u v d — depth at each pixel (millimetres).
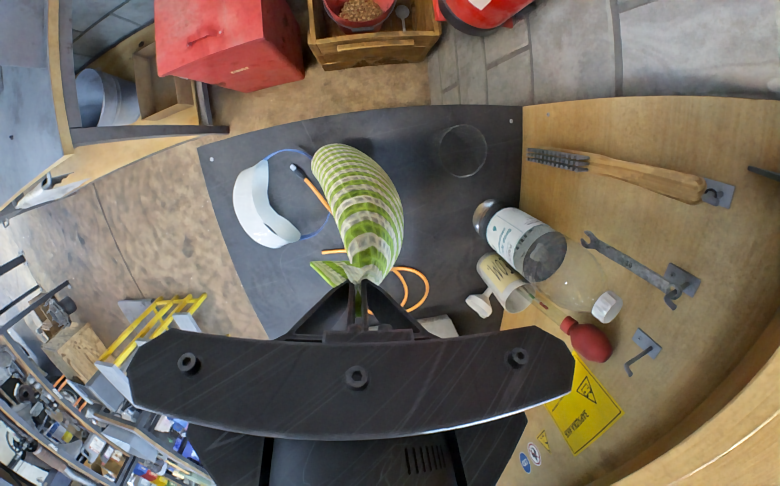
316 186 415
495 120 404
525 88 402
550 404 384
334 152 298
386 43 695
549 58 310
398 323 102
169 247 1180
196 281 1300
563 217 347
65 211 897
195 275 1282
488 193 462
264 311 510
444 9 331
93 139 306
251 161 379
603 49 206
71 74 205
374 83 1018
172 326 1425
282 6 592
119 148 736
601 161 219
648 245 195
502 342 52
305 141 381
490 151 428
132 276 1209
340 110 1051
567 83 292
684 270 148
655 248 185
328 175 240
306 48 904
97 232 1029
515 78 423
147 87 642
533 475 406
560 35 267
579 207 307
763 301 64
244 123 999
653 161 173
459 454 52
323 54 746
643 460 88
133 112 651
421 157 419
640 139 183
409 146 408
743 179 80
